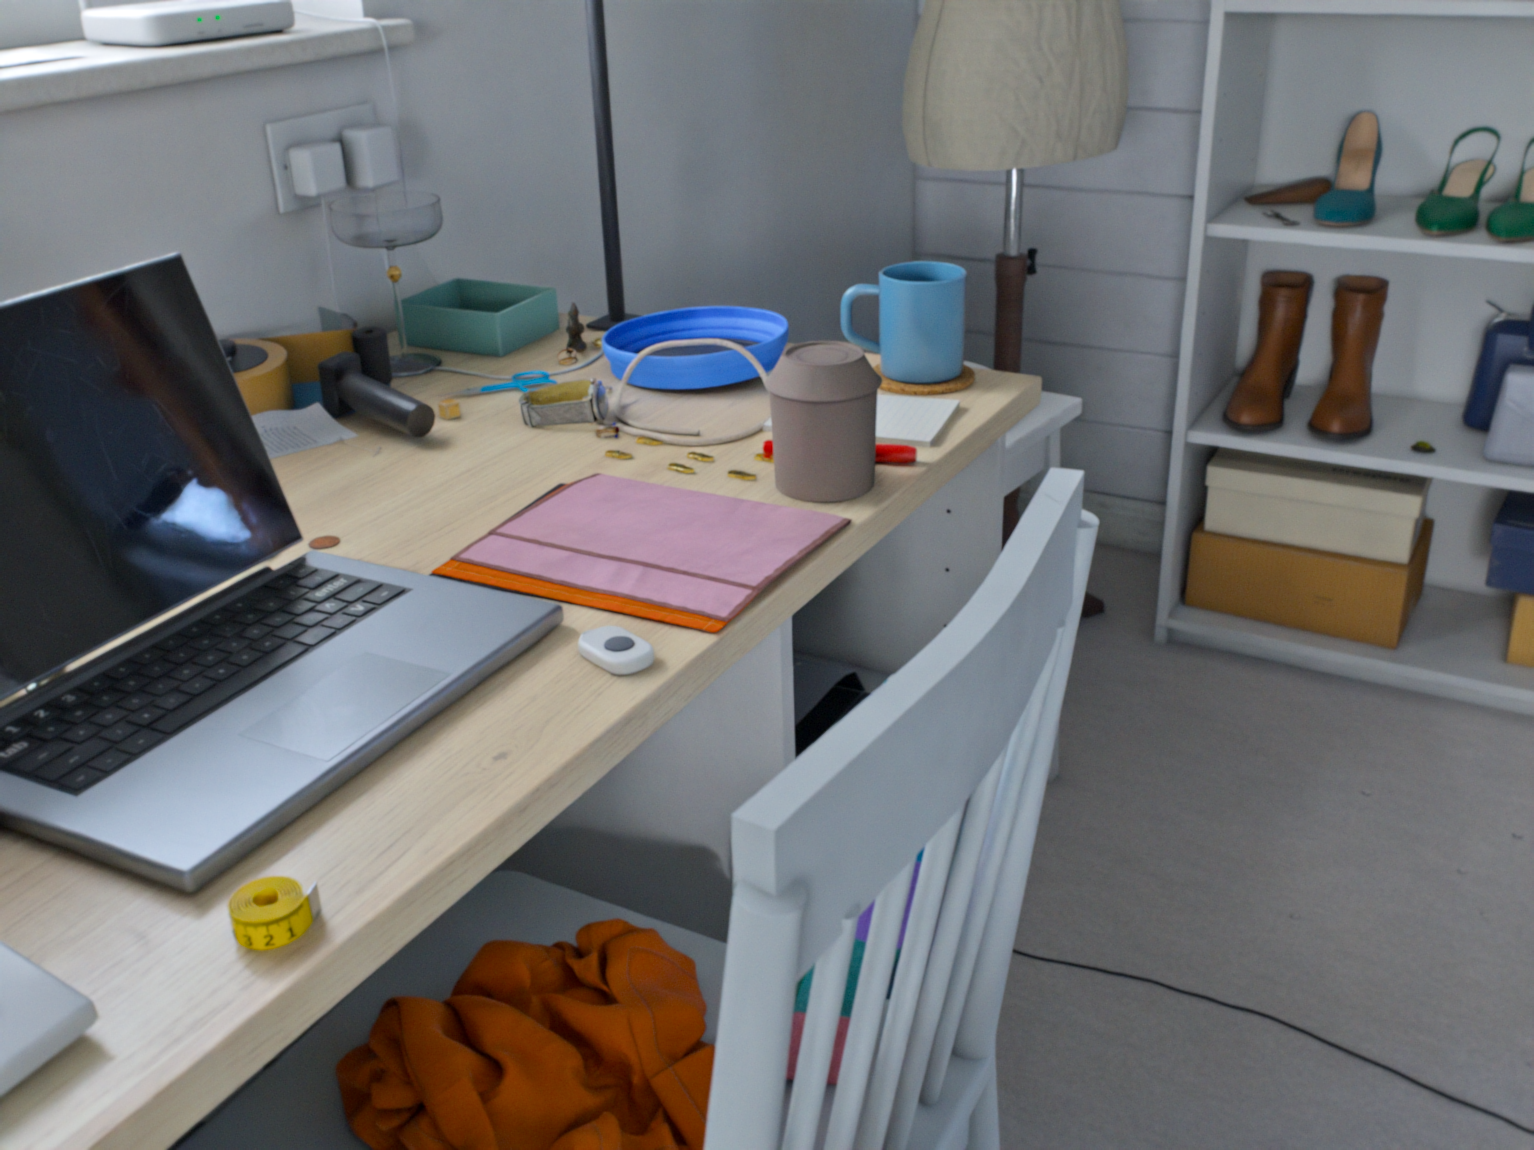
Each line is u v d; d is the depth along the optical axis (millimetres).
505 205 1771
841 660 1628
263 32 1448
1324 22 2291
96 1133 591
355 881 734
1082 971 1760
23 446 895
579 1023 973
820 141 2420
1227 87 2158
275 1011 659
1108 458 2791
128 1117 598
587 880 1309
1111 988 1732
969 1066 1001
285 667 902
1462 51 2215
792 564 1038
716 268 2213
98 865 752
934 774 634
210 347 1016
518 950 1026
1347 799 2061
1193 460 2412
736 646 975
